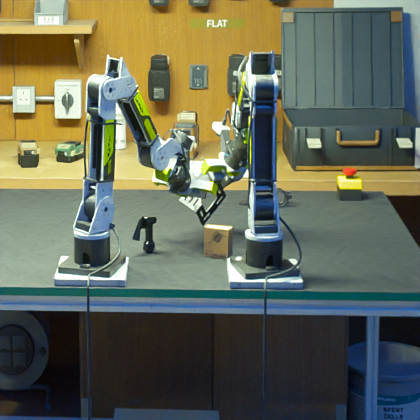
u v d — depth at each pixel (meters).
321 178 4.083
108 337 4.229
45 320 4.597
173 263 3.264
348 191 3.850
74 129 4.707
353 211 3.734
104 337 4.230
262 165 3.147
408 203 4.630
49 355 4.853
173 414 3.845
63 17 4.447
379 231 3.523
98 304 3.104
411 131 4.128
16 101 4.663
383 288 3.043
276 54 4.554
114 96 3.119
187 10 4.600
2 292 3.103
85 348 4.242
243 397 4.213
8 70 4.699
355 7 4.472
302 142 4.164
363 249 3.359
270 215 3.114
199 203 3.467
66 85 4.622
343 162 4.165
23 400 4.567
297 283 3.045
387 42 4.465
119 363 4.238
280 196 3.919
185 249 3.384
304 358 4.172
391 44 4.464
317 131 4.155
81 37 4.533
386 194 4.043
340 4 4.543
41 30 4.399
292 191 3.978
